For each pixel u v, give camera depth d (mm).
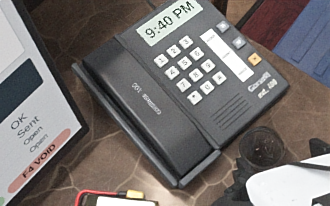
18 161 414
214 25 547
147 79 482
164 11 546
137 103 471
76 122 458
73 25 604
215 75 519
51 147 445
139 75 482
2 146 387
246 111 512
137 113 467
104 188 493
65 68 570
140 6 617
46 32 599
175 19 544
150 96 475
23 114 390
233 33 546
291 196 286
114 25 602
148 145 493
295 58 1051
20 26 340
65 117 440
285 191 296
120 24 602
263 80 528
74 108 445
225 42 540
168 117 469
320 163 329
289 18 1403
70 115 444
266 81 528
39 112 406
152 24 538
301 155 506
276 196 295
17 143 401
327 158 339
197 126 495
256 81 527
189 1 555
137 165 505
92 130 527
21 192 441
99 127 529
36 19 611
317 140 412
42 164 446
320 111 533
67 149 469
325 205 219
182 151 464
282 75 559
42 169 451
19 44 348
